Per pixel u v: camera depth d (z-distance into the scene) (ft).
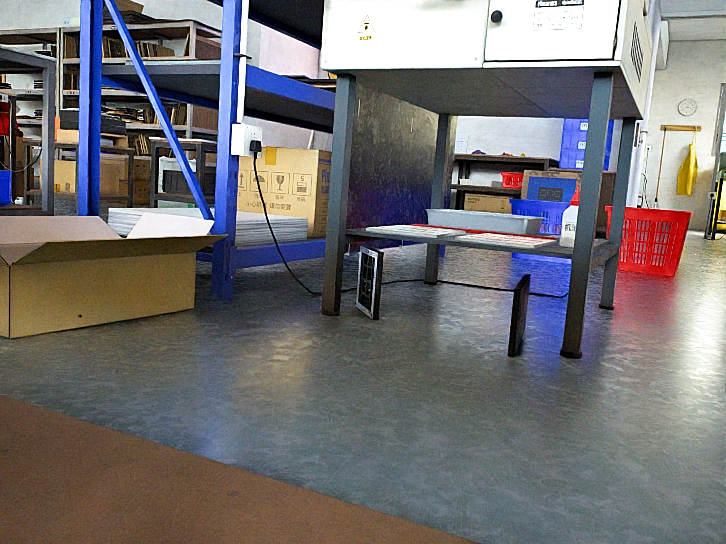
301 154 8.163
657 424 3.668
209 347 4.583
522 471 2.908
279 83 6.668
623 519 2.538
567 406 3.866
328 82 8.854
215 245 6.228
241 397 3.602
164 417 3.230
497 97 6.441
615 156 21.693
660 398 4.167
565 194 18.158
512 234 6.649
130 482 1.584
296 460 2.848
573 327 5.026
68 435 1.831
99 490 1.535
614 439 3.386
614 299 8.273
